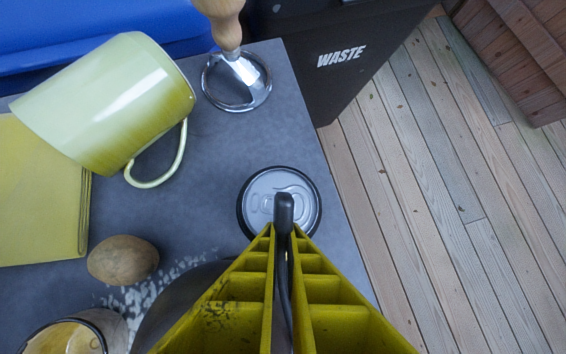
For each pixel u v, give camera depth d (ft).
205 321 0.191
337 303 0.242
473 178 4.029
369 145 4.050
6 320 0.665
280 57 0.910
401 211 3.862
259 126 0.841
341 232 0.775
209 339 0.196
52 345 0.586
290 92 0.879
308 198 0.458
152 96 0.601
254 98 0.815
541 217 3.944
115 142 0.587
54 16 0.990
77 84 0.532
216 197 0.776
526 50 3.890
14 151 0.722
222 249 0.741
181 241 0.739
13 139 0.728
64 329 0.599
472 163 4.091
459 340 3.444
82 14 1.008
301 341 0.177
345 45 1.822
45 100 0.513
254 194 0.456
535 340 3.506
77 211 0.693
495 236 3.823
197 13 1.116
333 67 2.099
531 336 3.515
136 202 0.758
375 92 4.289
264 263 0.281
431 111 4.270
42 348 0.564
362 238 3.691
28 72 1.152
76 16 1.007
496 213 3.914
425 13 1.729
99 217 0.741
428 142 4.129
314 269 0.284
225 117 0.841
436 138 4.155
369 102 4.237
